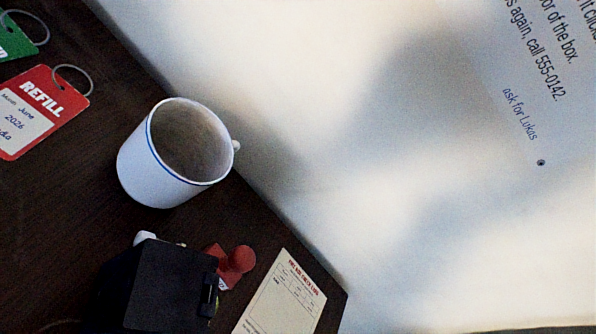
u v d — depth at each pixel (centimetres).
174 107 32.2
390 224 42.9
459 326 49.3
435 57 29.8
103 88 35.6
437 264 43.9
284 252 45.1
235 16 34.3
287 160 42.9
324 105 36.5
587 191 31.7
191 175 38.0
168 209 35.8
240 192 43.7
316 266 48.7
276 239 45.2
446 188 37.0
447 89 31.0
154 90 40.1
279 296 41.8
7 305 24.4
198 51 38.3
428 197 38.5
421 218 40.5
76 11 36.7
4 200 26.4
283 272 43.7
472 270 42.3
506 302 43.3
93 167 32.0
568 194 32.5
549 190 32.9
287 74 36.0
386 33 30.1
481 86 29.8
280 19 32.8
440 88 31.1
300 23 32.4
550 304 41.0
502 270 40.6
